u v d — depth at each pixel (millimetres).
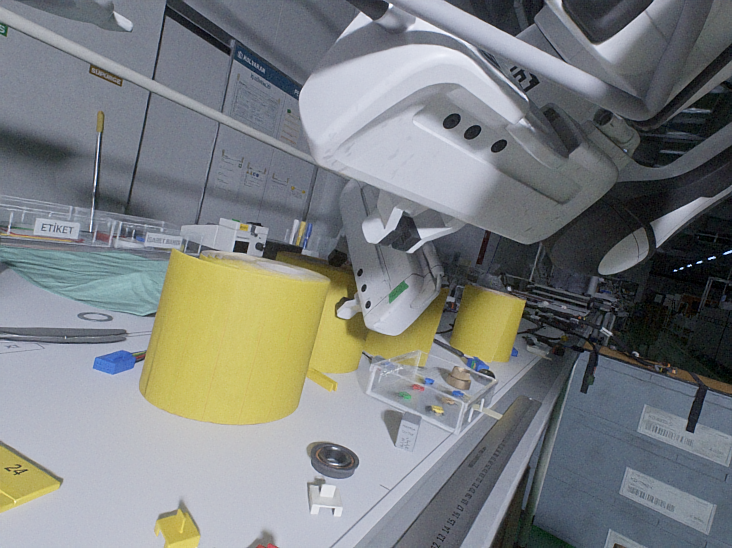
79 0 523
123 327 495
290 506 265
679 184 357
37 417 296
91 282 600
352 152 195
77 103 2275
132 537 218
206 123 3124
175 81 2863
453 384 573
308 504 271
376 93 170
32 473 239
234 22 3124
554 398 654
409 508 294
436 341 806
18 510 220
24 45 2054
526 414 543
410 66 163
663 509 1856
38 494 229
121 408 328
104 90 2362
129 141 2529
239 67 3025
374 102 172
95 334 428
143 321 531
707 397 1808
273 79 3303
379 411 435
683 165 364
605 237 360
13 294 521
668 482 1853
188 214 3183
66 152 2286
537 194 267
